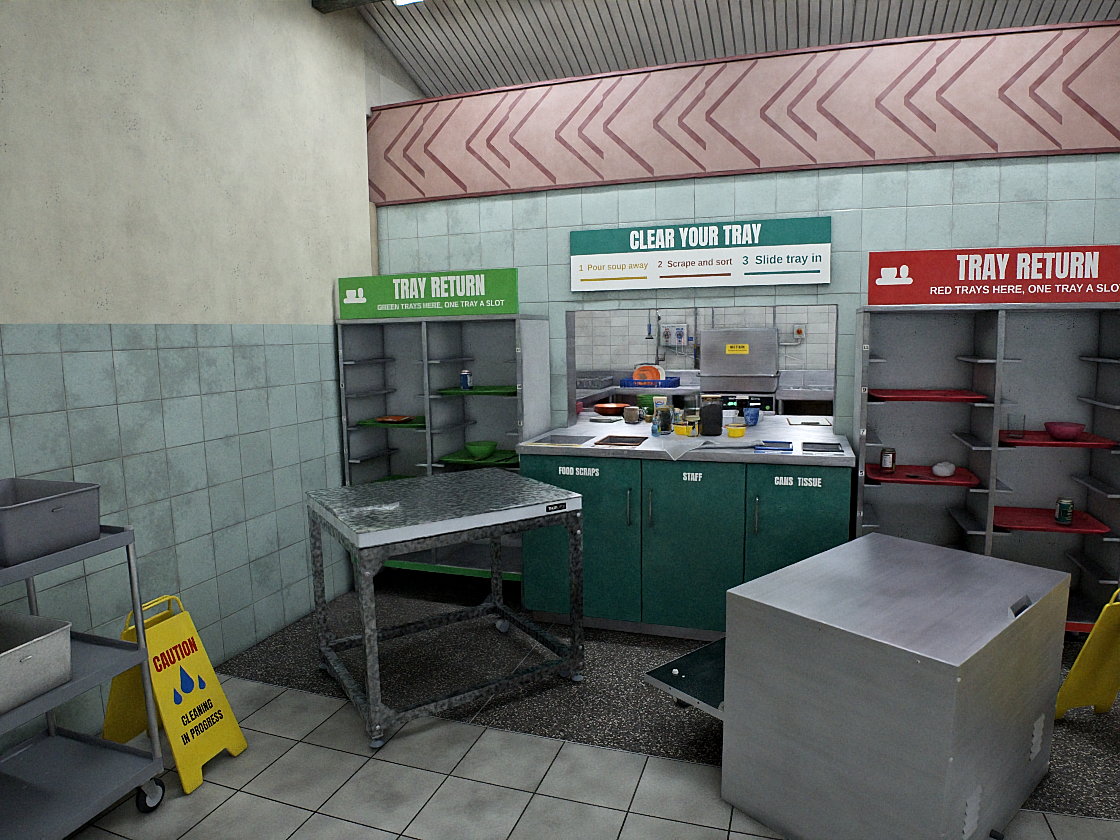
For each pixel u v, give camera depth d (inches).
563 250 147.48
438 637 129.38
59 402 90.39
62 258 90.07
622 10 145.11
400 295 140.67
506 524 101.11
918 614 70.22
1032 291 104.97
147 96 101.35
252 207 123.31
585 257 145.27
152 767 78.50
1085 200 115.86
